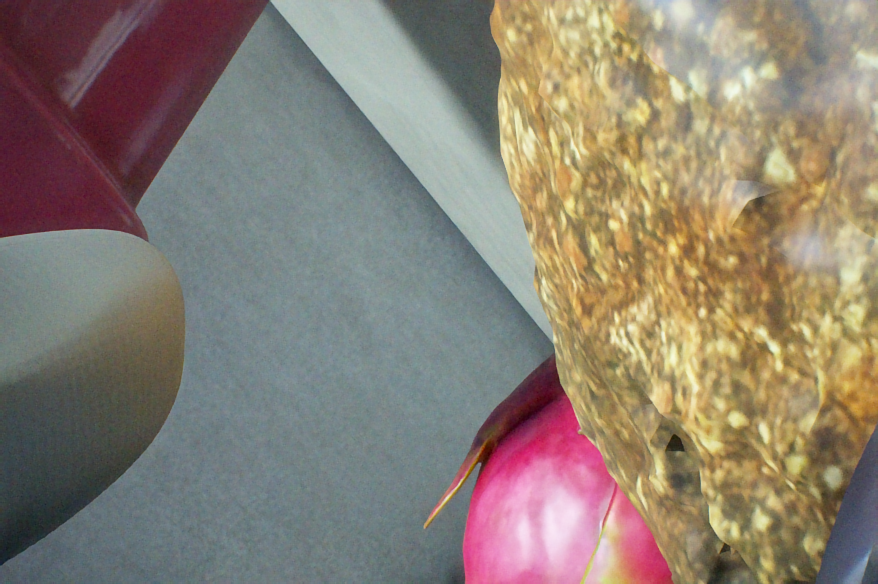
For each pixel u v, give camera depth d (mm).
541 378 365
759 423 176
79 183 322
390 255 617
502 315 649
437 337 637
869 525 80
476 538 353
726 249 171
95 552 592
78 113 324
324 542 638
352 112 594
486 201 557
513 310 650
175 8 334
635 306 188
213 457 605
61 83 319
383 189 608
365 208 607
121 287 143
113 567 597
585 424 236
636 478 210
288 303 603
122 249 148
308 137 588
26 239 144
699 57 169
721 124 169
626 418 204
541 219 204
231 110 571
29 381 134
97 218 331
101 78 326
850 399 167
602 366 199
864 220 160
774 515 180
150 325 145
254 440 611
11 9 309
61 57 317
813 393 170
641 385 192
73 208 324
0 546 138
